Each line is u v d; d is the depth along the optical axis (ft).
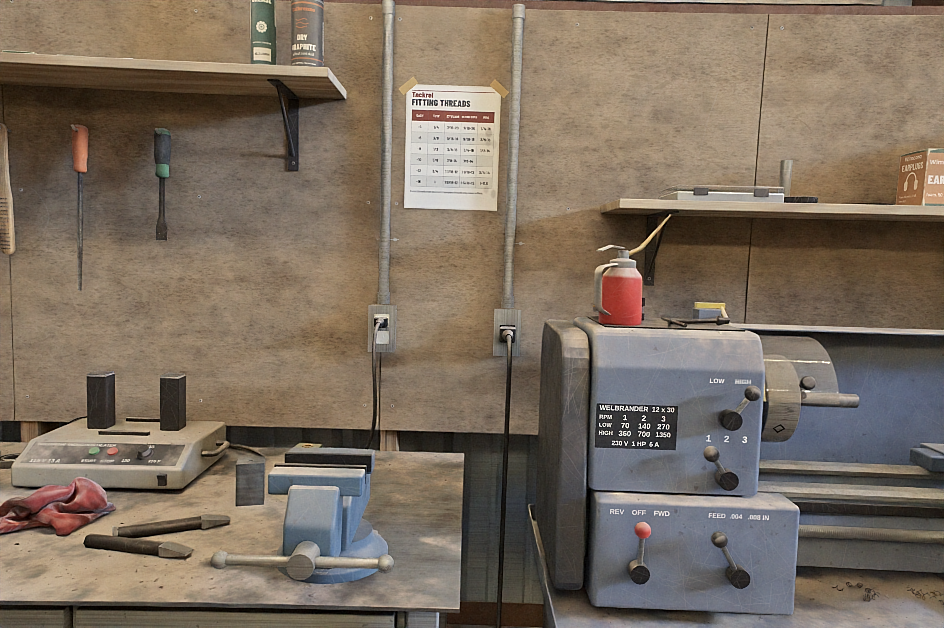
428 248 5.290
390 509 4.212
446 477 4.837
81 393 5.405
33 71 4.747
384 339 5.198
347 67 5.167
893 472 4.397
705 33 5.136
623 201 4.603
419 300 5.327
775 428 3.992
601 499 3.721
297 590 3.198
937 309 5.319
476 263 5.299
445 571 3.423
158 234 5.142
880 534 3.872
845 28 5.130
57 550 3.566
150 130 5.216
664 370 3.743
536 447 6.124
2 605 3.269
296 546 2.948
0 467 4.798
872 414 5.010
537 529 5.096
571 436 3.790
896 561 4.006
